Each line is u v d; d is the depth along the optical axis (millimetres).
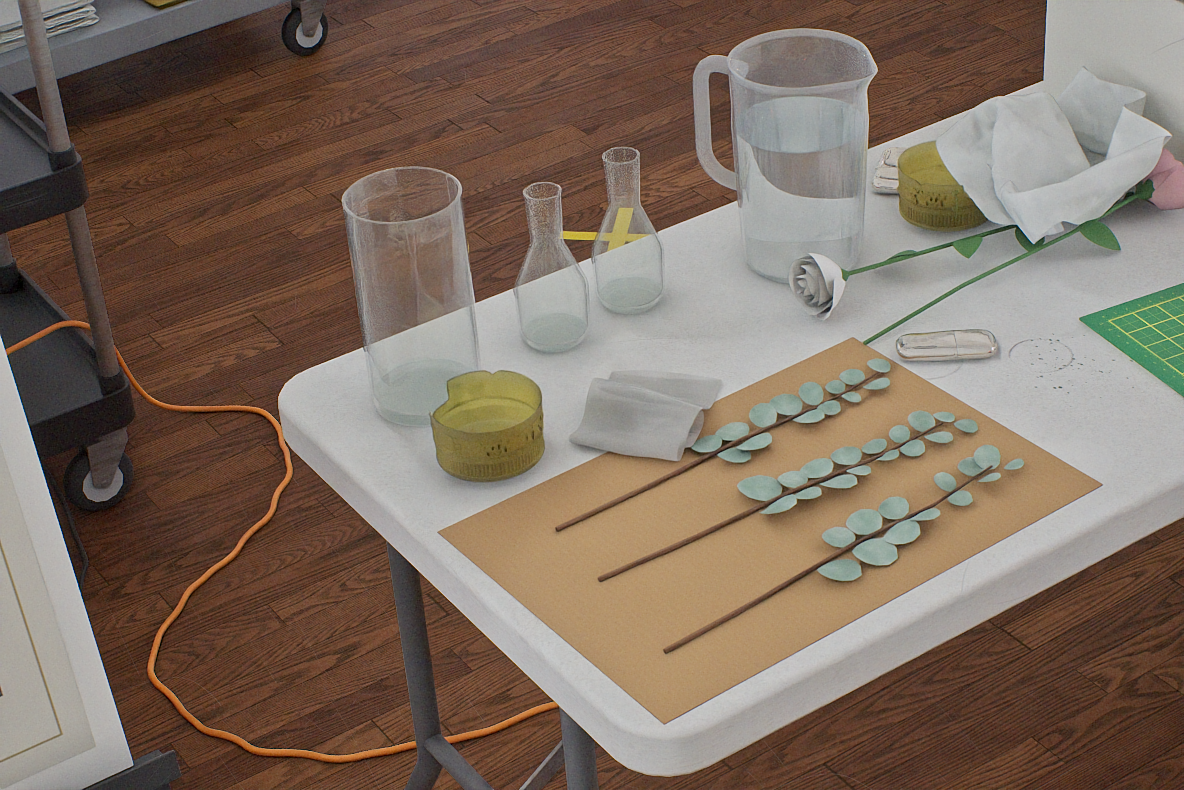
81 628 1422
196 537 3074
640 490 1817
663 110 4083
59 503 3165
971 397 1904
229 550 3044
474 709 2735
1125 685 2690
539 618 1693
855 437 1865
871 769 2598
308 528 3074
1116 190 2028
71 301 3645
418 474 1865
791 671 1623
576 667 1643
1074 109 2188
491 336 2042
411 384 1983
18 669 1405
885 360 1949
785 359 1975
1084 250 2097
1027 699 2681
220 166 4017
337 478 1906
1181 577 2854
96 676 1435
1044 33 4247
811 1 4447
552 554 1759
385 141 4056
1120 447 1828
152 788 1439
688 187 3828
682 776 2611
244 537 3053
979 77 4107
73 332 3194
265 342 3495
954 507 1774
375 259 3693
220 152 4065
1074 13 2221
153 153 4080
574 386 1962
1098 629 2780
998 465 1817
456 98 4186
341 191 3904
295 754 2681
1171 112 2156
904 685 2717
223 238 3790
